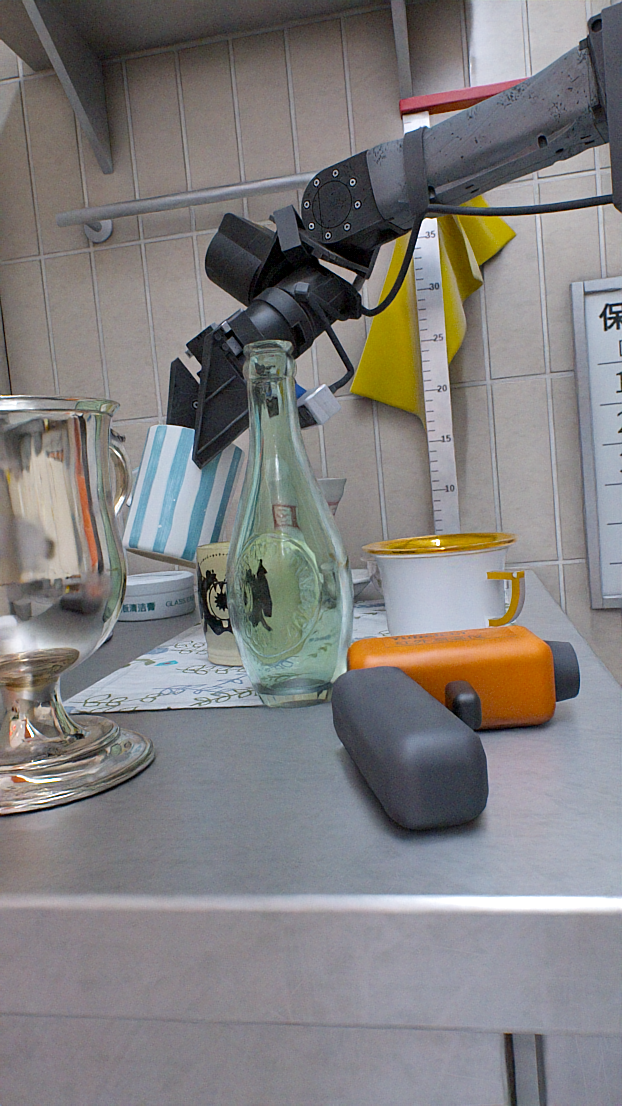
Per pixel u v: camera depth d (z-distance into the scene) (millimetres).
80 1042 280
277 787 319
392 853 255
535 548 929
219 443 626
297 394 685
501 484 929
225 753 367
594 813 270
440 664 356
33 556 316
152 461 628
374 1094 263
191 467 621
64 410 322
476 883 231
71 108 975
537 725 366
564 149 583
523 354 911
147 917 240
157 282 977
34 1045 284
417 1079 260
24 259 1006
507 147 577
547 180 890
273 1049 268
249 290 698
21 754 341
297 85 925
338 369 949
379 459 952
